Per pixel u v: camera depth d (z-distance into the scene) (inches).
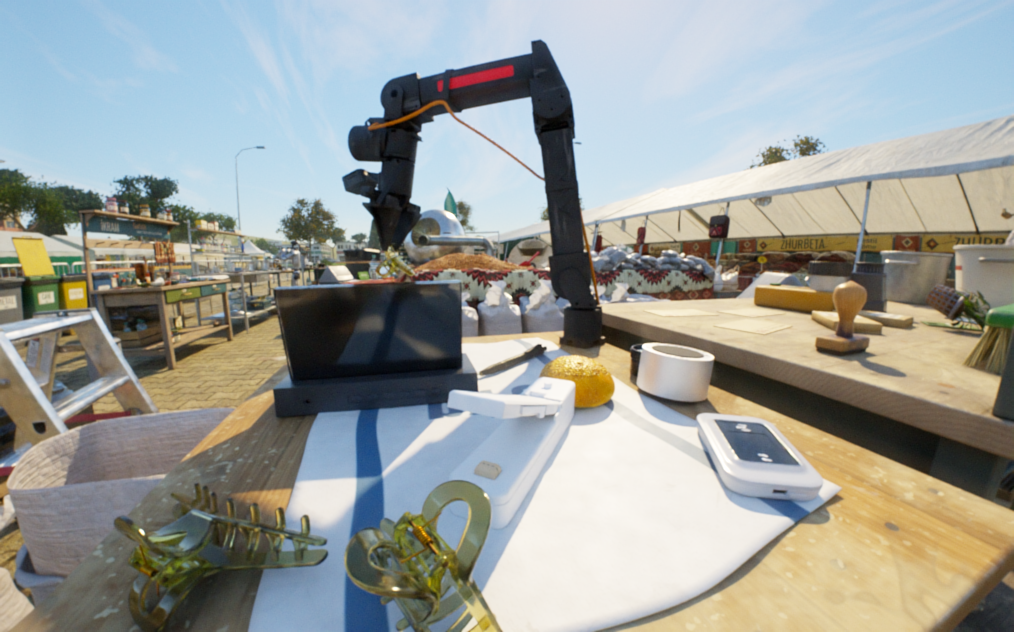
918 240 215.33
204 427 20.48
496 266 105.25
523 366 16.88
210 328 140.69
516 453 7.64
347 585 5.04
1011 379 6.08
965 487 7.15
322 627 4.32
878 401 9.04
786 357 12.42
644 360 13.03
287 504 7.00
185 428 20.07
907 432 9.57
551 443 8.93
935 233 203.38
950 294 16.45
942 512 5.56
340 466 8.35
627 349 25.51
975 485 6.94
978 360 10.55
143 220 118.81
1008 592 19.75
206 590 4.71
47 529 11.26
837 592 4.43
